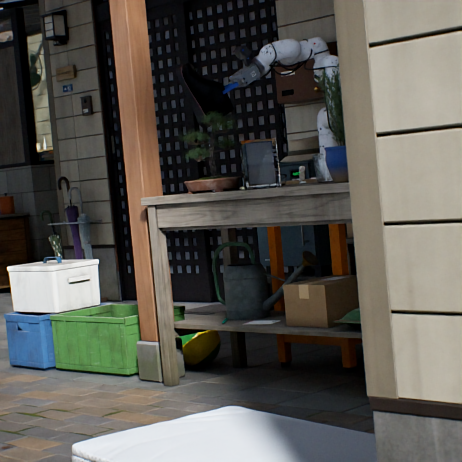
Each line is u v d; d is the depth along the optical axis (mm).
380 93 1900
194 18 6995
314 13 6184
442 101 1811
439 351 1864
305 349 4972
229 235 4616
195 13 6984
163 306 4363
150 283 4481
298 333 3916
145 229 4471
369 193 1935
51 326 5045
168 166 7259
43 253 9400
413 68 1846
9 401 4379
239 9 6705
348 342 4312
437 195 1836
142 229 4484
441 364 1864
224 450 3049
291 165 5896
